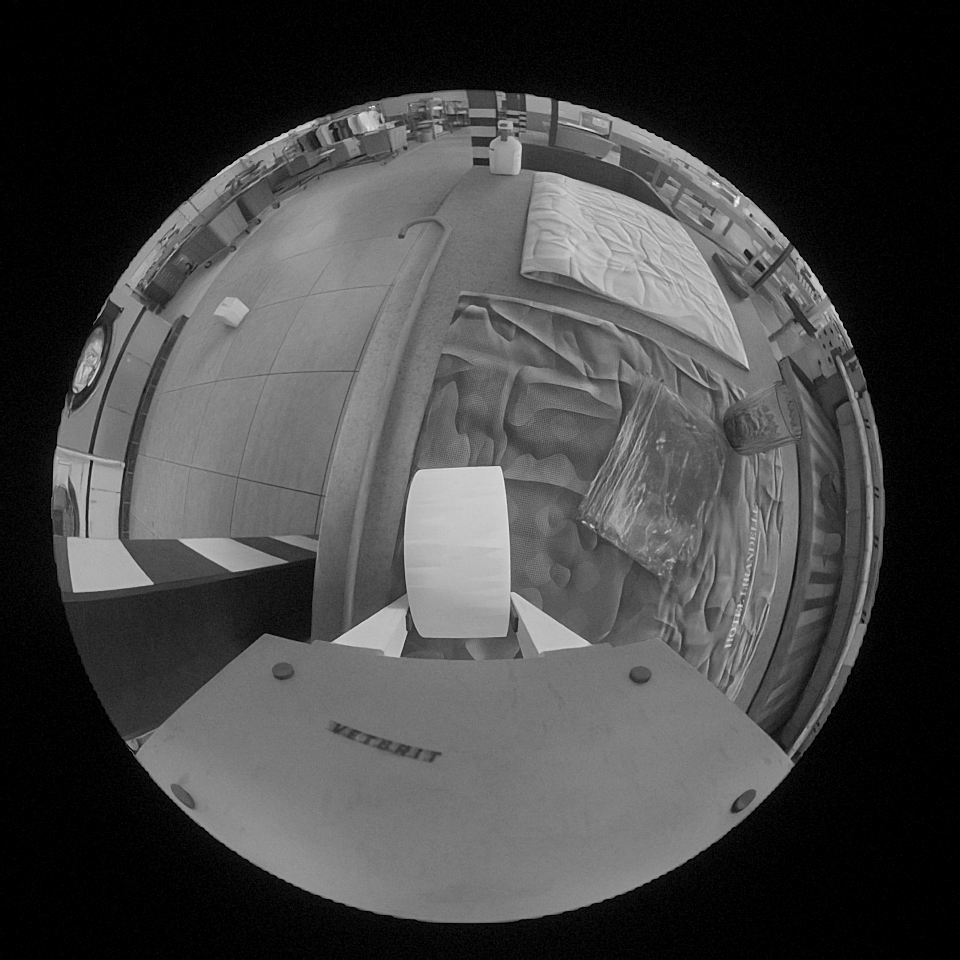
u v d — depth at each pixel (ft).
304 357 3.892
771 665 2.061
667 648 0.208
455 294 0.826
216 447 3.897
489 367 0.793
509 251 0.835
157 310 4.615
